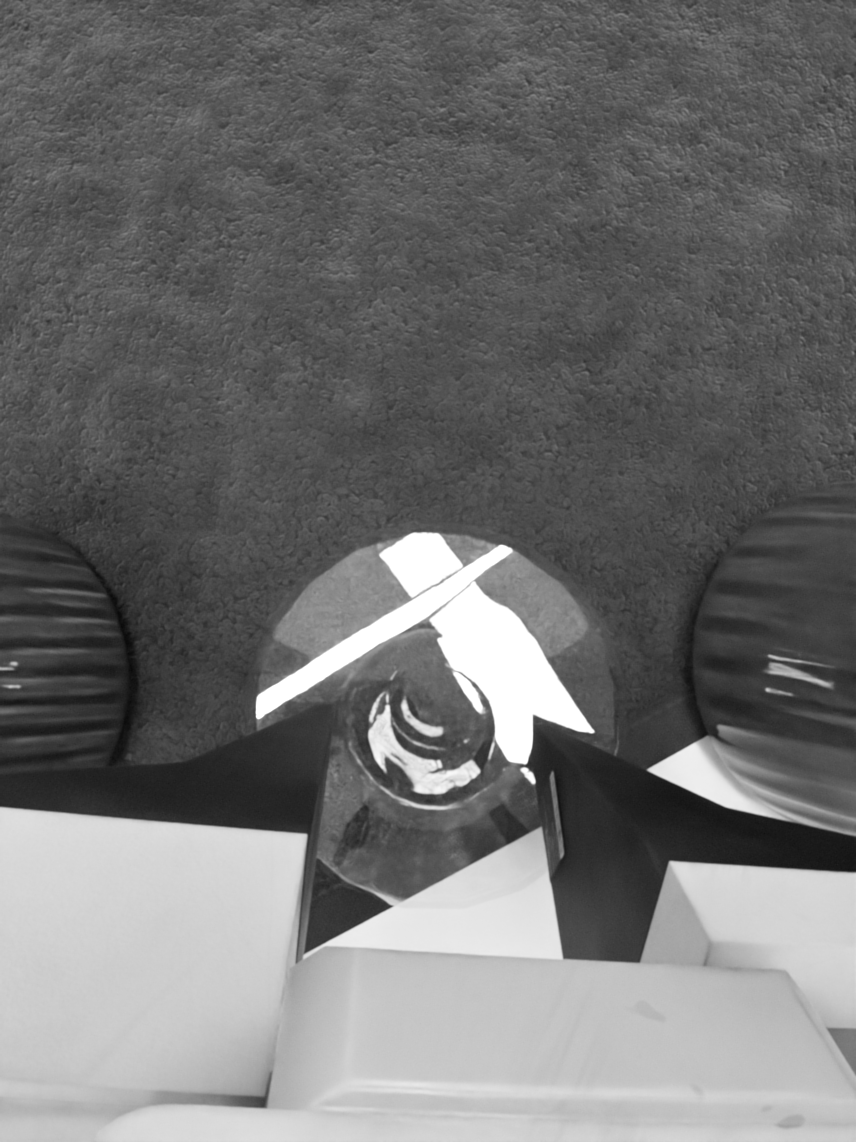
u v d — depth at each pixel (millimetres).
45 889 62
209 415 166
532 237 171
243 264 170
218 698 159
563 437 165
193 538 163
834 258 170
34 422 166
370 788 157
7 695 117
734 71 175
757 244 170
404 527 163
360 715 159
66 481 165
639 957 82
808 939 69
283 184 172
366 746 158
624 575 162
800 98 174
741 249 170
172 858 68
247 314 169
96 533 163
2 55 177
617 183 172
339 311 169
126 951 57
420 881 155
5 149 174
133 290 169
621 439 165
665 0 178
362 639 160
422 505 164
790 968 69
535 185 172
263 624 161
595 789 102
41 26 177
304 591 162
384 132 174
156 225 171
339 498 164
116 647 150
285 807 82
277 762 97
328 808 156
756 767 137
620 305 169
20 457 165
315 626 161
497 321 168
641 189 172
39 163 173
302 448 165
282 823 79
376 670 160
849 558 117
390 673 160
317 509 164
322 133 174
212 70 176
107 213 172
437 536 163
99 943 58
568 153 173
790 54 176
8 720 117
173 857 68
